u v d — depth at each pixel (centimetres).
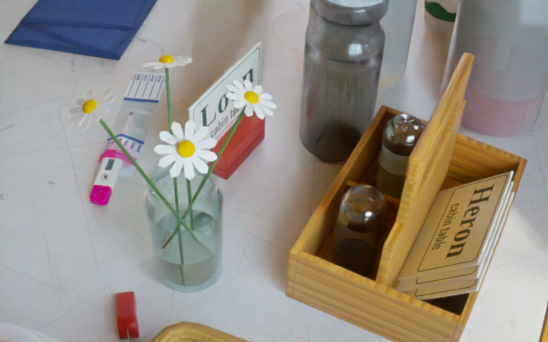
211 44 85.9
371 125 68.2
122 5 89.4
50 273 63.1
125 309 58.7
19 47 85.5
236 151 70.3
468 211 63.4
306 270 58.4
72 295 61.6
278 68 83.1
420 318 55.5
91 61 83.5
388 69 80.1
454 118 60.1
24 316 59.9
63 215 67.7
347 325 60.4
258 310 61.3
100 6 89.3
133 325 57.6
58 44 84.9
